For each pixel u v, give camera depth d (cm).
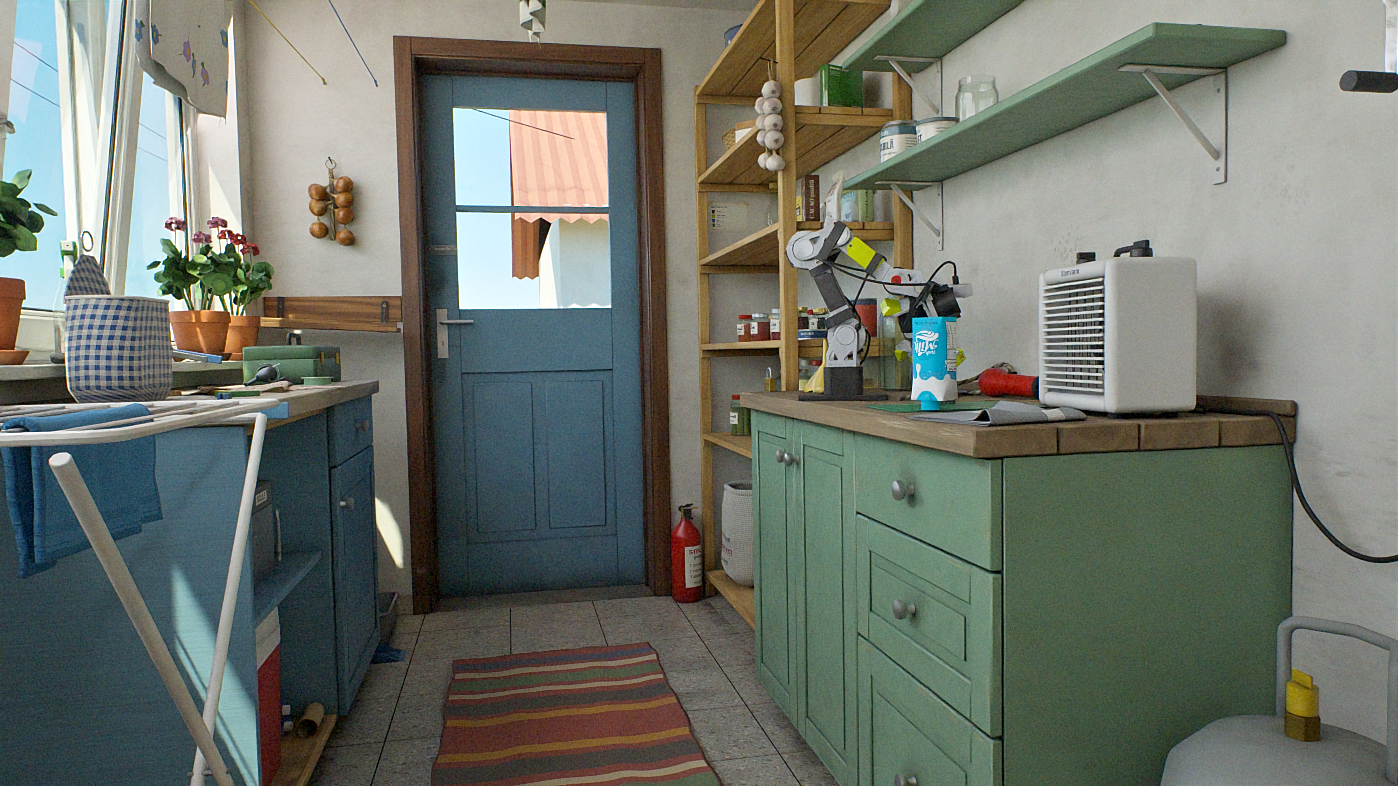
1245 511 126.7
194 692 147.3
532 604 340.5
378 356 325.7
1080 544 121.6
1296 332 127.0
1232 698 127.5
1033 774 121.6
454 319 345.7
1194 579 125.5
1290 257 127.6
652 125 340.8
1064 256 179.2
